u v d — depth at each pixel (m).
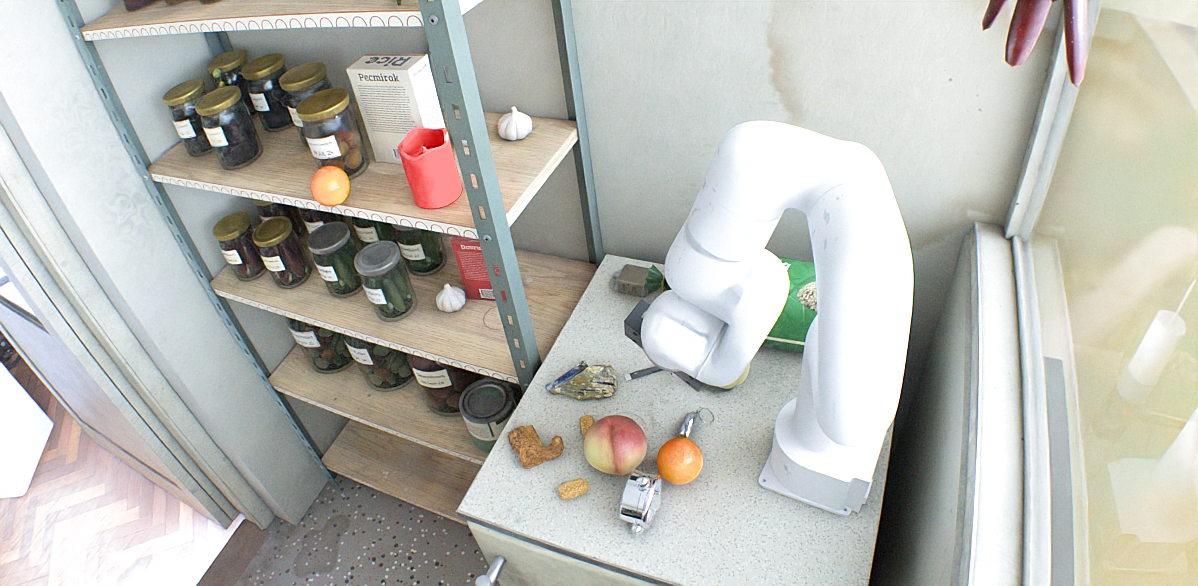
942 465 0.808
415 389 1.577
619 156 1.154
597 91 1.084
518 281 1.006
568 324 1.148
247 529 1.830
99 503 1.927
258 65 1.183
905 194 0.989
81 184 1.103
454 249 1.214
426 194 0.958
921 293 1.094
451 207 0.976
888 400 0.601
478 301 1.287
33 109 0.979
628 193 1.200
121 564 1.758
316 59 1.265
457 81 0.771
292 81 1.091
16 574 1.719
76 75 1.045
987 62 0.810
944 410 0.884
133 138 1.177
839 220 0.528
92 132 1.104
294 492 1.821
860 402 0.597
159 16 0.932
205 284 1.405
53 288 1.240
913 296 1.105
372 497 1.904
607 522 0.871
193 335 1.424
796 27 0.890
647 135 1.105
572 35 1.016
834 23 0.865
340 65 1.252
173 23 0.893
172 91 1.162
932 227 1.006
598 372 1.045
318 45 1.238
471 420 1.351
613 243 1.294
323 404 1.568
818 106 0.955
